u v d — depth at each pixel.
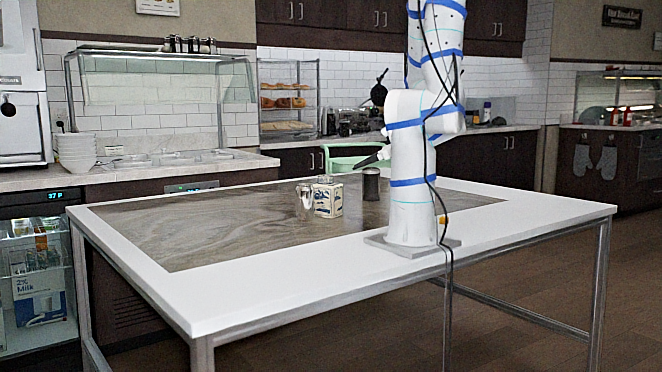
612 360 2.301
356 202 2.025
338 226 1.663
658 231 4.377
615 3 5.333
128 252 1.413
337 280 1.187
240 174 2.498
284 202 2.035
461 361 2.284
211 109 3.070
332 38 3.828
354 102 4.517
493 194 2.170
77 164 2.116
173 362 2.296
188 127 3.007
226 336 1.031
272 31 3.546
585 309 2.827
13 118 2.269
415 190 1.375
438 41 1.278
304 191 1.694
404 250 1.358
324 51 4.269
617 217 4.813
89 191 2.129
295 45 3.662
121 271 1.419
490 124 4.745
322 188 1.760
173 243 1.490
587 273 3.379
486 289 3.108
